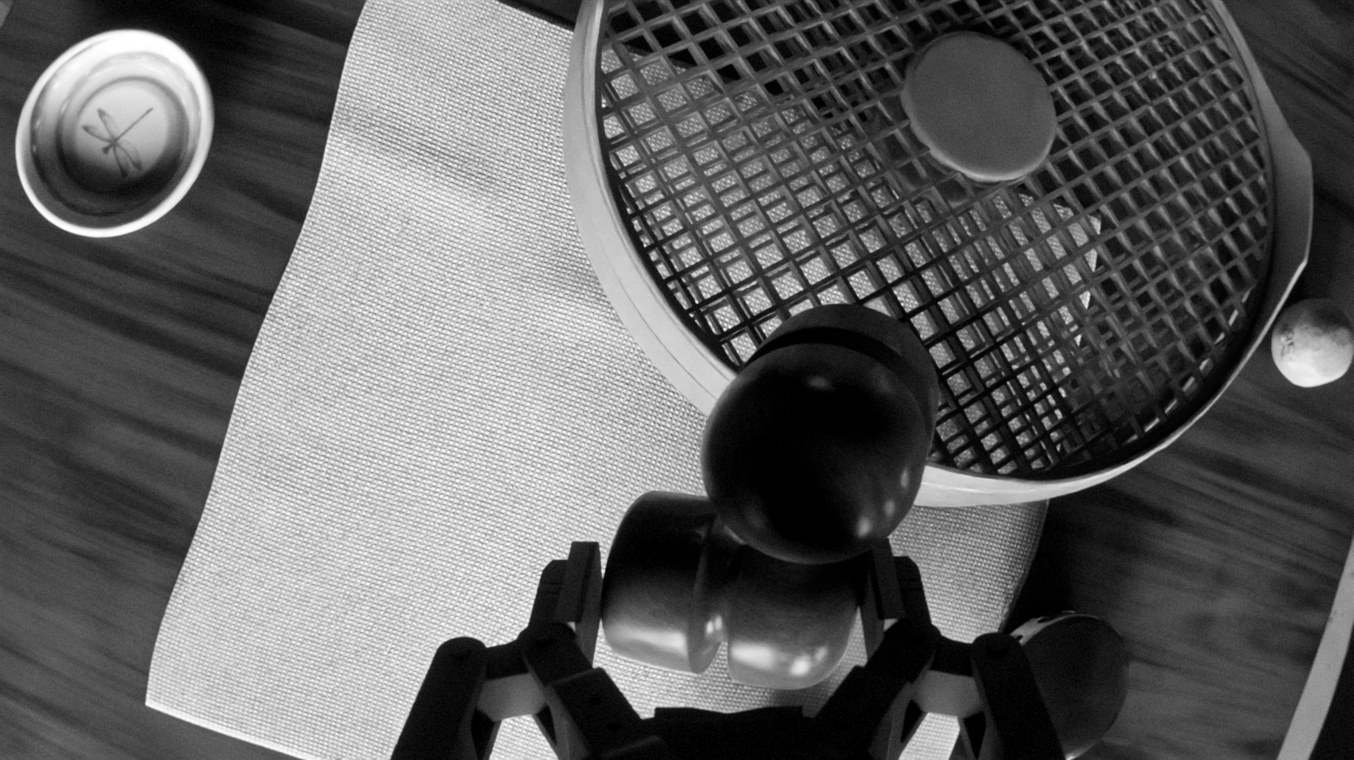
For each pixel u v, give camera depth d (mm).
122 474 401
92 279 404
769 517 216
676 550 254
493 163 433
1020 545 460
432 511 421
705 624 258
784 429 210
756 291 447
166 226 411
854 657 445
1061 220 434
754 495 216
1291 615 485
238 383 412
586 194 375
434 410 424
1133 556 470
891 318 252
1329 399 497
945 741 449
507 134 435
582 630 237
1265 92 417
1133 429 427
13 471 393
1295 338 456
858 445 207
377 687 413
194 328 410
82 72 394
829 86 389
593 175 366
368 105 426
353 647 412
